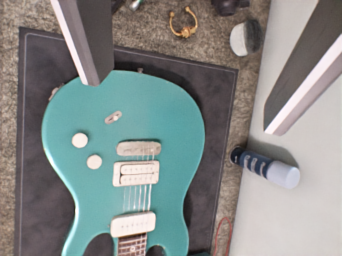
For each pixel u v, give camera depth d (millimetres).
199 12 491
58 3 77
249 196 610
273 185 542
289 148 508
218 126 563
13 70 367
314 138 459
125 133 407
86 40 90
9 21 354
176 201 467
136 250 423
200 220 592
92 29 91
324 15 70
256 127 599
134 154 405
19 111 378
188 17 482
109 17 102
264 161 501
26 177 400
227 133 580
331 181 426
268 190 554
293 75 82
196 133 475
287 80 87
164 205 455
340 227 409
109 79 386
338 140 418
